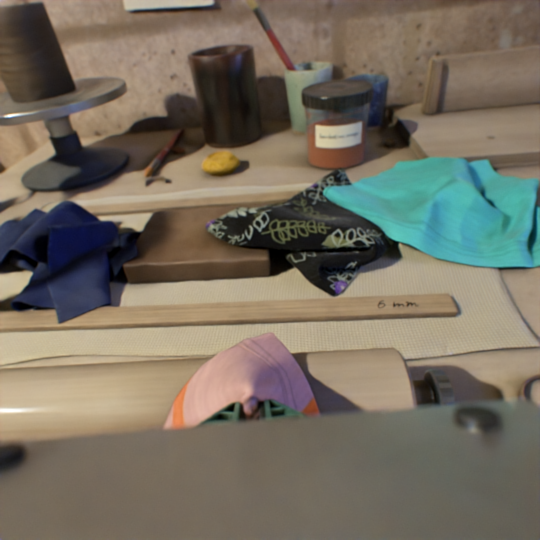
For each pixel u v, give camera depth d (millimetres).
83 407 174
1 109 462
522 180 354
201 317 279
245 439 55
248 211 361
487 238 325
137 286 329
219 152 519
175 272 319
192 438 56
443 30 607
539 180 381
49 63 471
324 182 394
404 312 261
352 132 452
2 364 271
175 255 321
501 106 555
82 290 312
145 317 285
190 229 354
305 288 303
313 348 252
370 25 608
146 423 169
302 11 600
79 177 526
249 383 133
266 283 314
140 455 52
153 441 56
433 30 607
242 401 133
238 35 625
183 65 657
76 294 310
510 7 584
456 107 558
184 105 700
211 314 280
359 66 646
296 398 154
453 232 319
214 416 114
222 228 330
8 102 495
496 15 591
